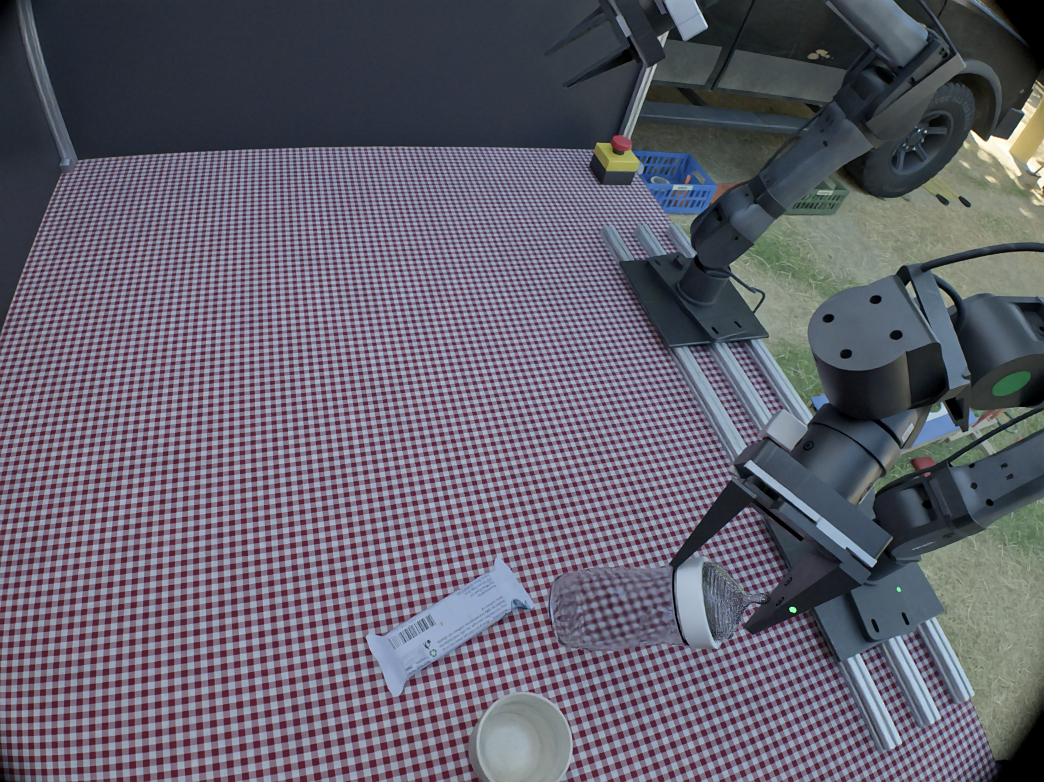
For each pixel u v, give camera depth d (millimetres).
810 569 360
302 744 445
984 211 3618
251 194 876
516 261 882
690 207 2649
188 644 476
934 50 505
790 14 2118
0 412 572
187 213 825
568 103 1050
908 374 293
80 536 512
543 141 1106
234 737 438
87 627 464
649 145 3069
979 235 3320
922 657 581
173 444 592
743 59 2257
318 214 872
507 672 512
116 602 483
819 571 344
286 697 466
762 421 737
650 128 3224
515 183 1021
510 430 681
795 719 522
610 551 605
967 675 1451
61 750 399
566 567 585
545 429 691
